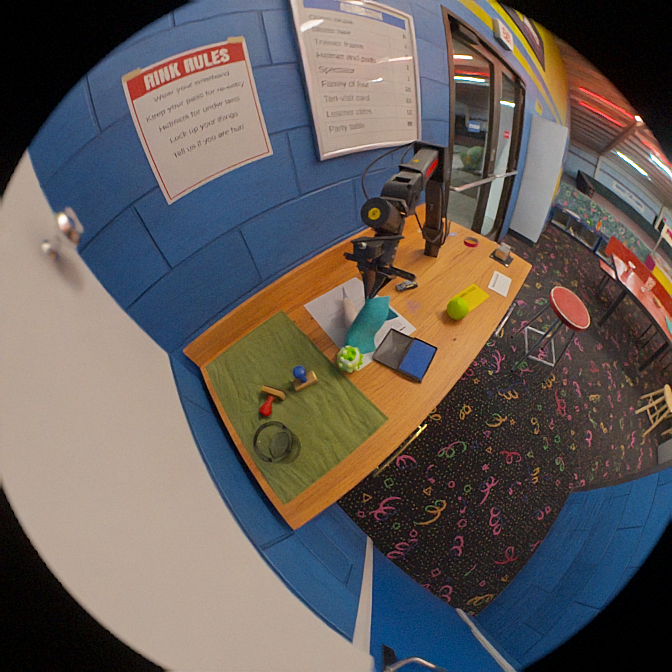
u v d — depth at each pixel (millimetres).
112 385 92
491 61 401
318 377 585
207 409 588
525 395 1294
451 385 528
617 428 865
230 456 507
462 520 940
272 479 447
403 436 477
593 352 1322
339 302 726
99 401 73
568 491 804
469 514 952
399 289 712
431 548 876
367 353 609
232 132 322
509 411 1260
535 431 1134
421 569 804
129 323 155
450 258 804
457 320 635
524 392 1308
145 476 76
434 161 420
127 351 131
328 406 539
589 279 1861
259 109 313
